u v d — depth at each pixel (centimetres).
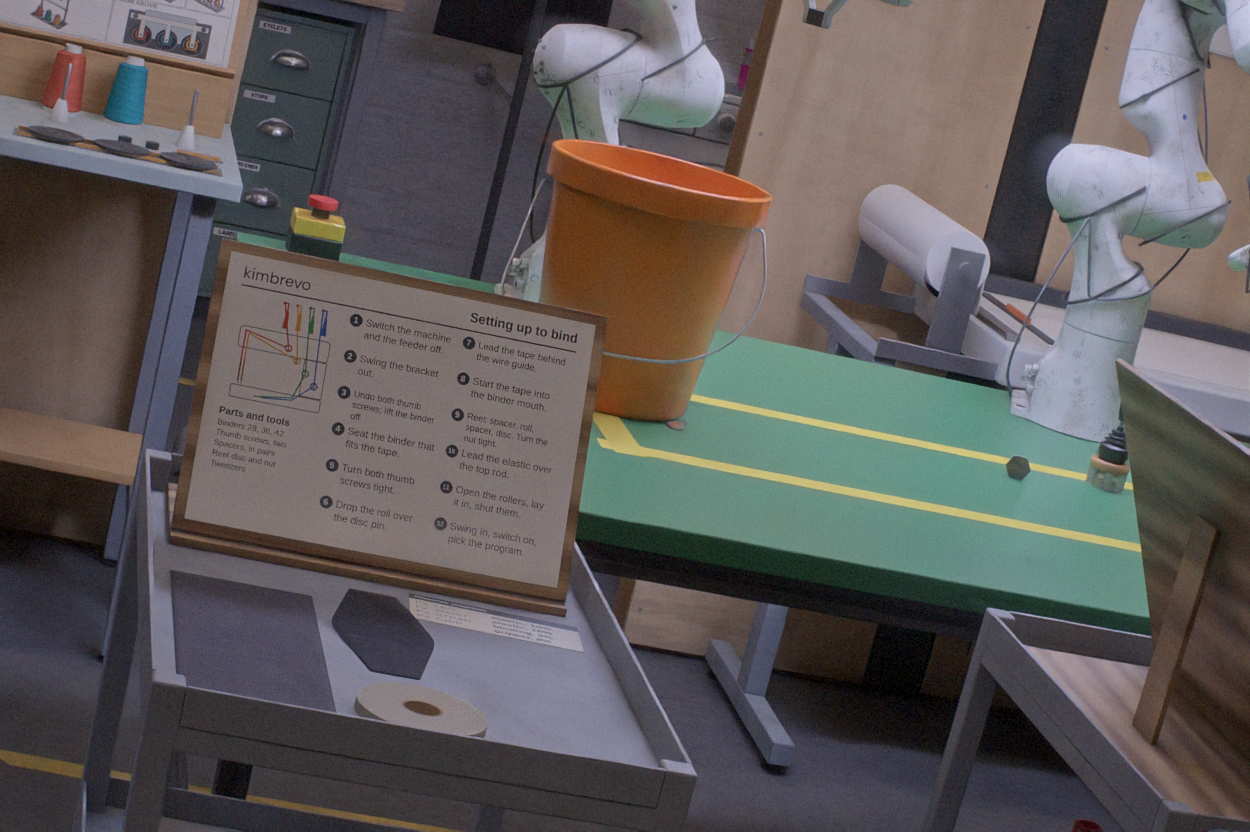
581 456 238.8
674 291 306.0
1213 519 235.1
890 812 449.9
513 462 237.1
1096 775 228.9
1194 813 213.8
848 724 491.1
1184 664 253.0
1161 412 243.1
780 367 364.0
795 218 487.7
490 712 206.7
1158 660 239.1
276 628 213.0
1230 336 503.3
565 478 238.1
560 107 347.0
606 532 267.3
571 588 244.3
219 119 445.2
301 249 355.5
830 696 505.0
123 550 422.2
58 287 467.0
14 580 453.3
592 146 321.7
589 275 306.4
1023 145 491.8
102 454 450.4
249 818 253.6
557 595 236.1
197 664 200.3
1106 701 247.4
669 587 501.5
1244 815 223.4
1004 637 255.3
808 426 331.5
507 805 193.3
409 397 235.6
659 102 347.7
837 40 480.6
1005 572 284.1
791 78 480.9
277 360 233.1
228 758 188.7
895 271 493.6
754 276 489.1
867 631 510.9
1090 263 363.7
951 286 438.5
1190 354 480.3
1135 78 363.8
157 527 230.9
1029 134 491.5
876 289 488.2
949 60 485.2
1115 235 363.6
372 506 233.1
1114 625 279.9
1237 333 503.4
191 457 229.7
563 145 316.1
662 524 269.0
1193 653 249.5
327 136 674.7
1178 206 362.3
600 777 193.9
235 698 187.5
